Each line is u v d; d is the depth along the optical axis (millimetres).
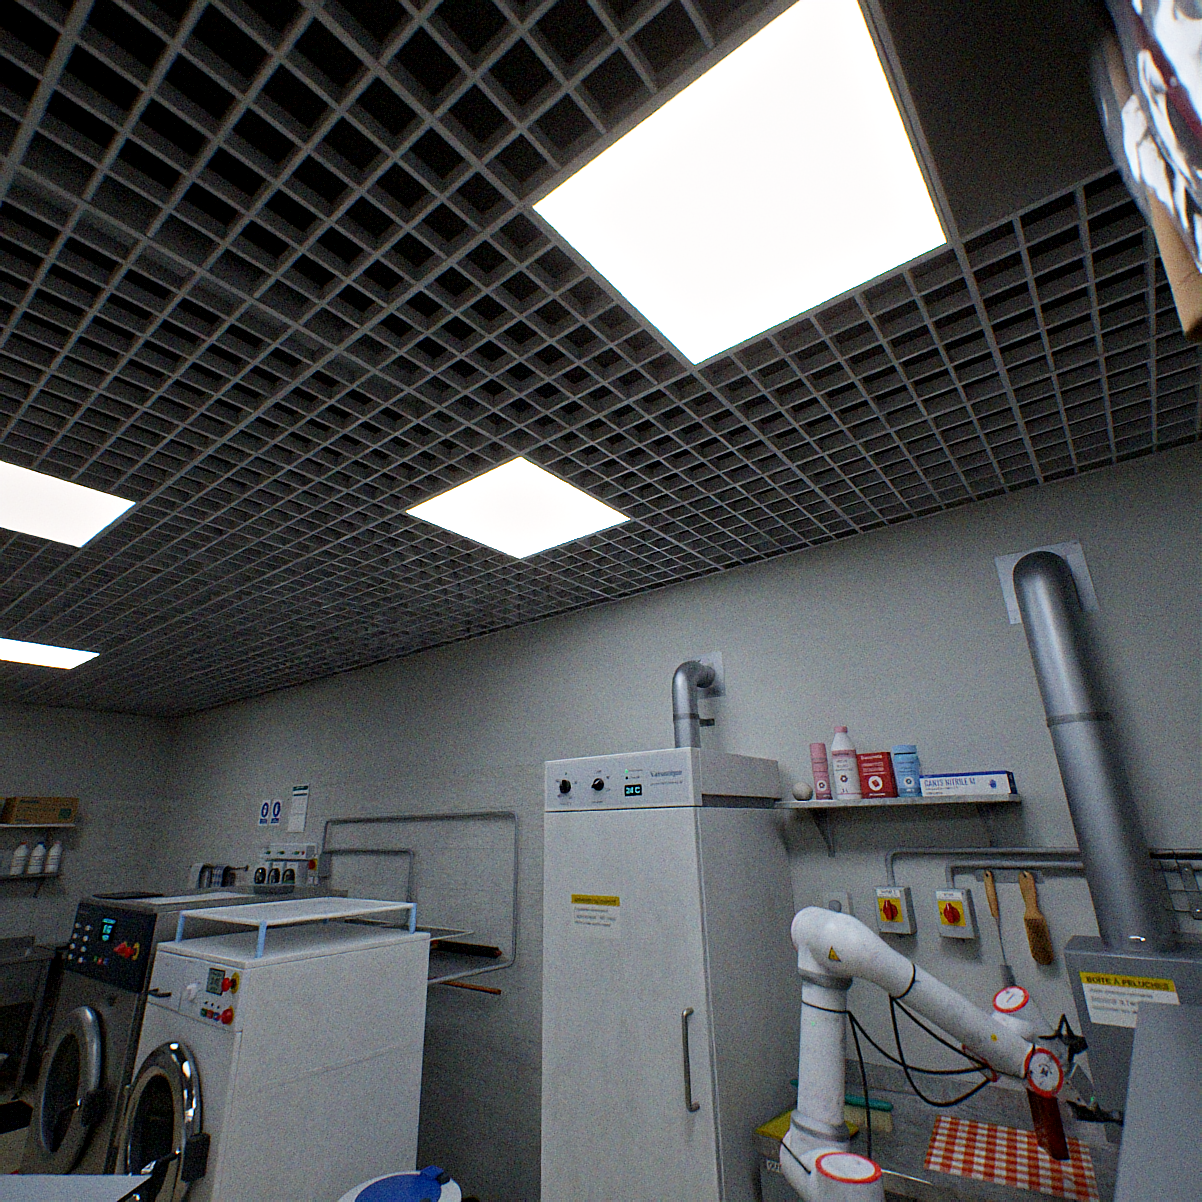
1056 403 1841
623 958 2024
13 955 5044
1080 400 1806
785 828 2489
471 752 3673
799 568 2729
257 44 1571
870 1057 2131
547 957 2198
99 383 1683
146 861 5939
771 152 1122
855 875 2297
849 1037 2182
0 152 1099
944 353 1612
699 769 2083
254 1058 2086
